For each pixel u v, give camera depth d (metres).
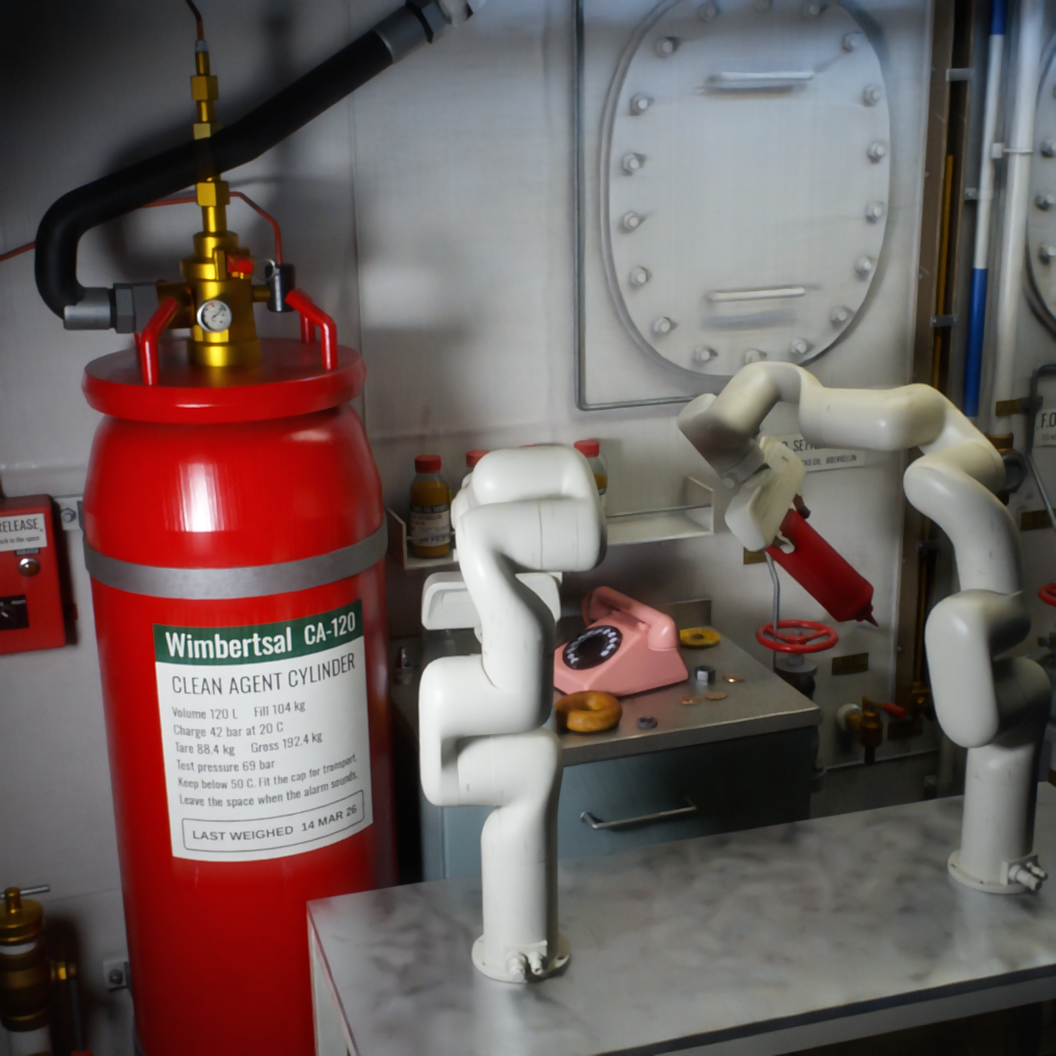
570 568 1.868
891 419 2.178
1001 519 2.111
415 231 2.491
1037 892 2.206
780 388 2.401
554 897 2.019
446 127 2.462
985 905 2.174
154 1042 2.368
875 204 2.695
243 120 2.118
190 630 2.115
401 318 2.521
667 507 2.769
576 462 1.935
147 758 2.202
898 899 2.192
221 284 2.143
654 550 2.784
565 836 2.413
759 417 2.380
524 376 2.616
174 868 2.236
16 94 2.251
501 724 1.894
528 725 1.906
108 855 2.605
